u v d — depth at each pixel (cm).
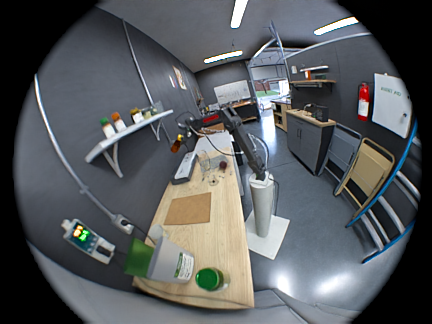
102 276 18.4
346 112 69.5
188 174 87.2
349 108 62.9
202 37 130.7
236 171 140.5
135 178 60.9
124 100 56.5
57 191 14.9
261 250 97.6
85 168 29.8
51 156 13.4
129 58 54.3
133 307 11.1
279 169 189.5
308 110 141.7
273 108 301.8
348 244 53.9
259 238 109.7
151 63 89.4
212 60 267.5
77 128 25.6
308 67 93.1
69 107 19.3
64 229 13.4
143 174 68.8
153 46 90.7
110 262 26.1
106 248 26.9
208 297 24.2
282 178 170.8
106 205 37.0
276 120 344.5
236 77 374.6
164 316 12.4
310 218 102.7
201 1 39.9
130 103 62.6
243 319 14.0
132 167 60.3
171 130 122.5
